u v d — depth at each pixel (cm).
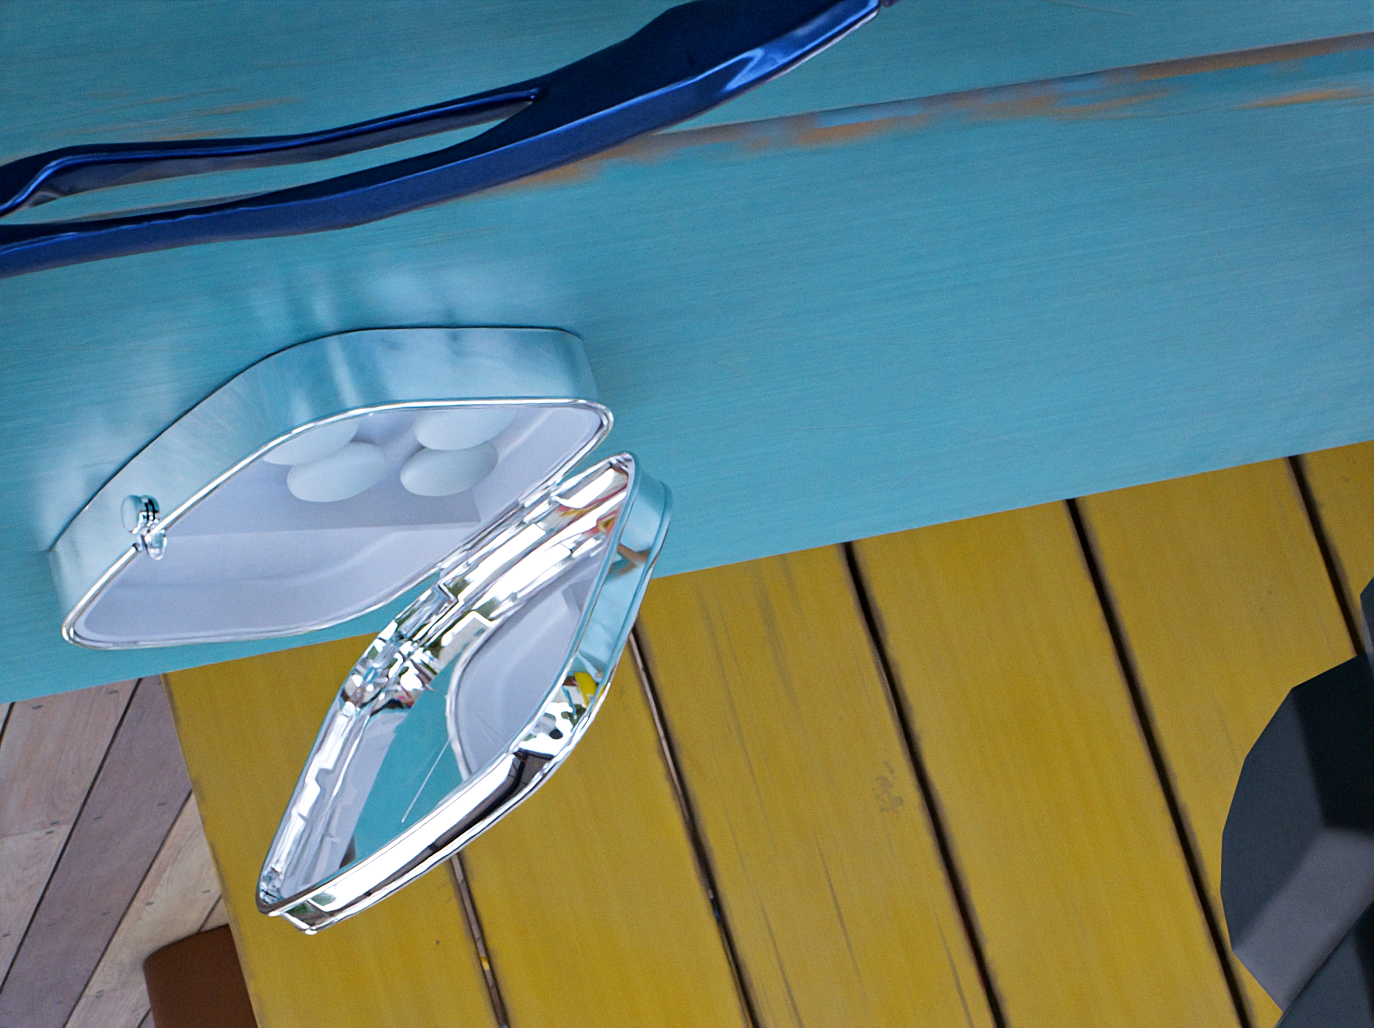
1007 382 40.2
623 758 146.3
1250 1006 145.4
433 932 144.4
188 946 497.5
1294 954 11.6
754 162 31.6
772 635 147.7
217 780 145.3
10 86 26.0
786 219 33.2
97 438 33.4
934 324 37.5
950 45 30.4
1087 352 40.0
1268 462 150.3
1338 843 11.3
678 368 36.4
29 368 31.3
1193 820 146.8
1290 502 149.9
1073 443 43.4
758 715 146.9
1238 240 37.7
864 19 20.9
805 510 42.8
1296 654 148.5
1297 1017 11.3
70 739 384.3
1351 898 11.4
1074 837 146.4
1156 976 145.4
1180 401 43.0
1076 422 42.6
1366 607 11.4
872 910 145.4
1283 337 41.7
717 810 146.0
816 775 146.5
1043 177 34.2
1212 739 147.6
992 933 145.4
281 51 26.7
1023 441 42.7
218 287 30.8
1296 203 37.1
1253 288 39.5
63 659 39.8
